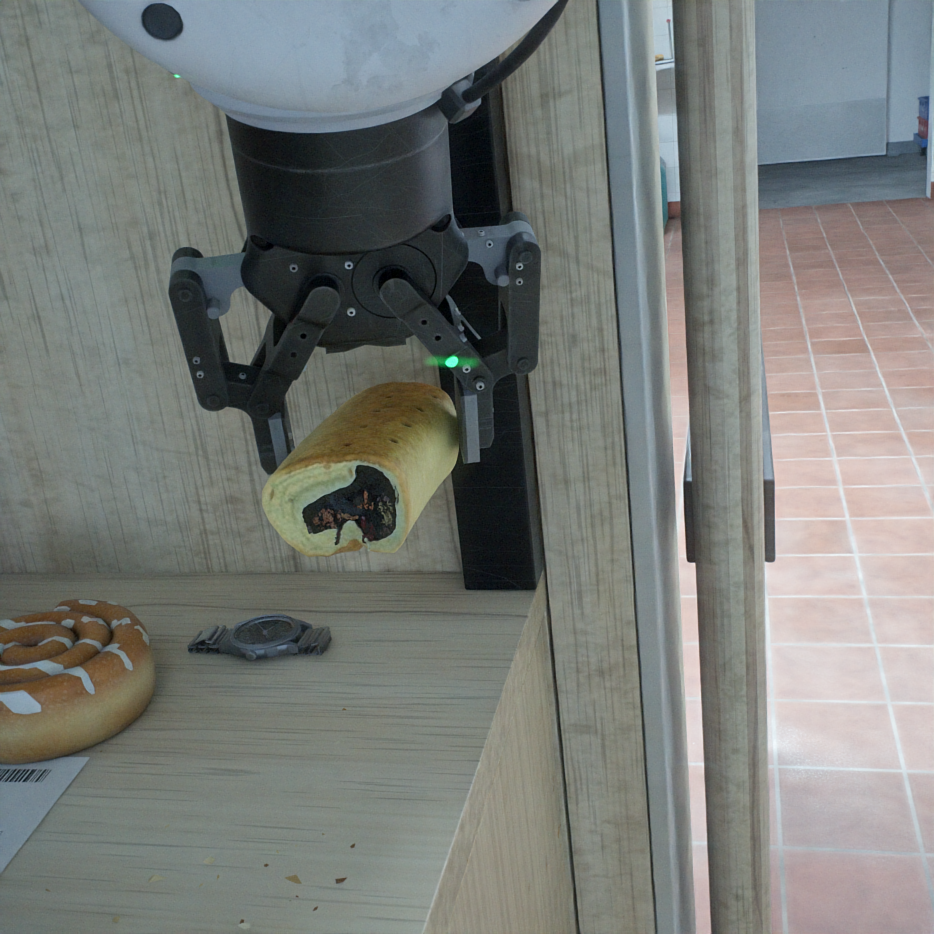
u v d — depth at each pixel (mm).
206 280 422
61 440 677
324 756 496
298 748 504
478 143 538
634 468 607
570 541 632
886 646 2210
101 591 679
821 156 8607
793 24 8322
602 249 570
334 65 183
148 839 455
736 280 630
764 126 8613
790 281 5117
